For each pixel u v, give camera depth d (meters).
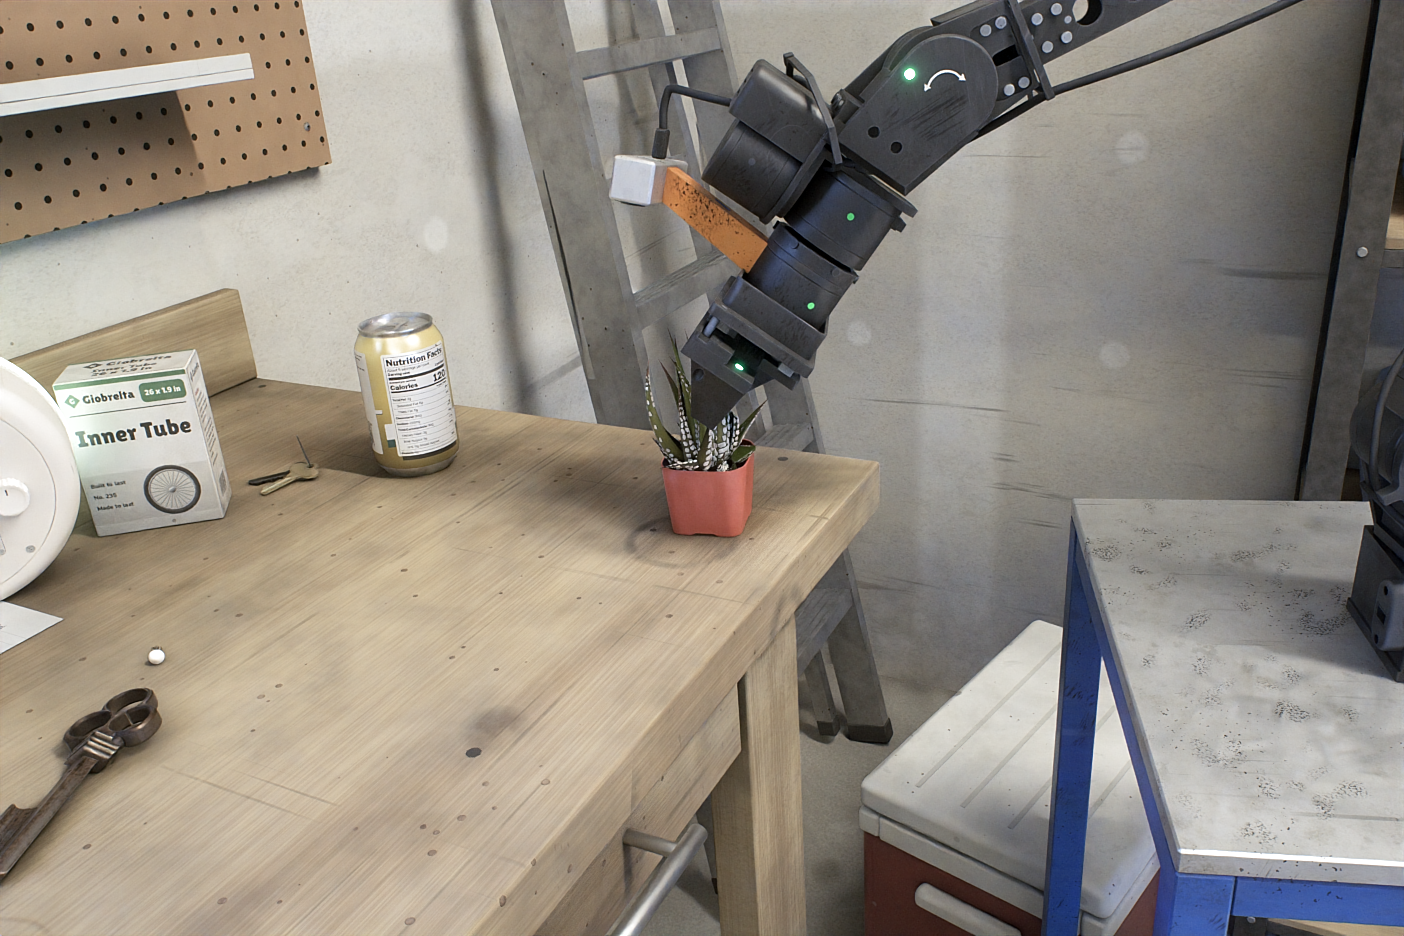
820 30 1.763
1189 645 0.804
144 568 0.774
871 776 1.404
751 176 0.660
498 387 1.526
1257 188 1.576
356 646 0.666
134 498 0.817
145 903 0.488
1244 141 1.561
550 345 1.620
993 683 1.563
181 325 1.051
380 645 0.665
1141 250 1.674
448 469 0.896
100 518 0.817
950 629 2.068
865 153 0.638
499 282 1.498
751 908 0.905
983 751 1.433
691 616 0.673
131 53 0.974
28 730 0.610
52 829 0.536
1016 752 1.427
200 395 0.823
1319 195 1.545
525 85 1.304
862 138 0.635
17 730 0.610
